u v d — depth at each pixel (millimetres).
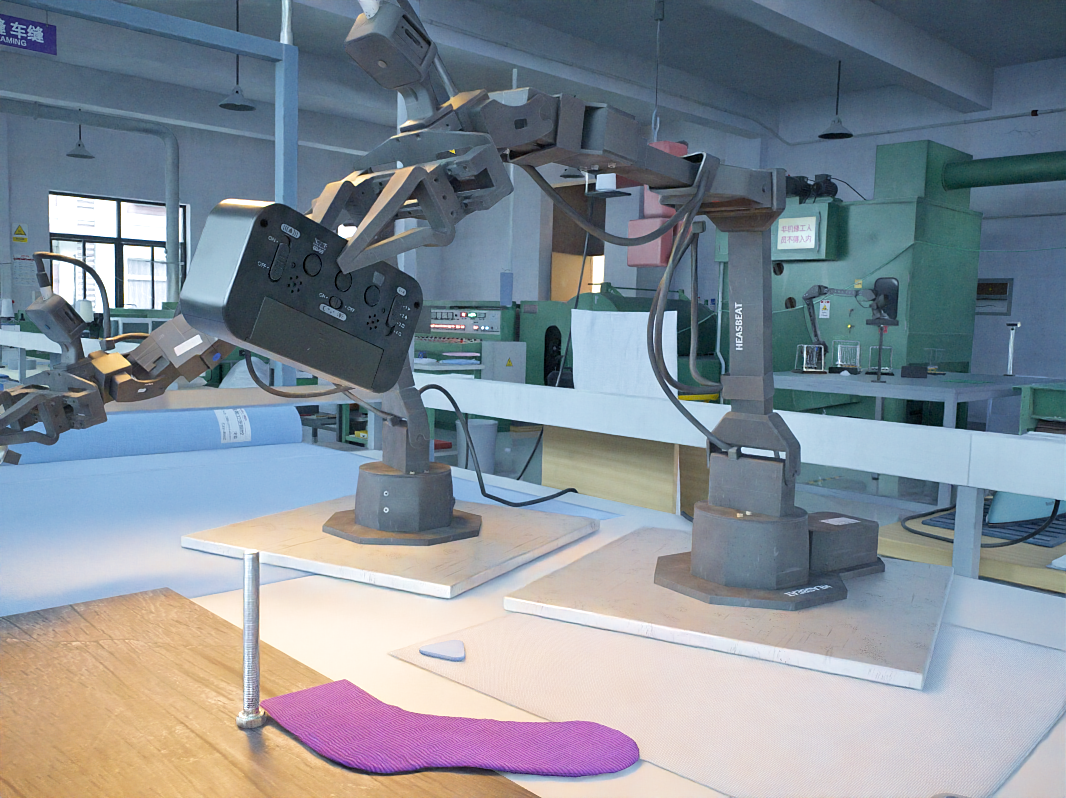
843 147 11609
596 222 16268
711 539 1001
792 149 12122
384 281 612
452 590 994
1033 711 741
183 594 985
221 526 1231
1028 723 718
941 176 8491
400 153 653
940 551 1501
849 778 623
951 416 4847
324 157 15657
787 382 5520
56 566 1076
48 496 1466
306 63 10443
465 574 1036
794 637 858
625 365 2273
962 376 6121
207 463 1816
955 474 1405
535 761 625
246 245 523
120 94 11664
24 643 825
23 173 12553
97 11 1900
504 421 9367
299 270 555
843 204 8544
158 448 1926
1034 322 10095
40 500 1435
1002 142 10255
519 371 9192
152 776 598
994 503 1628
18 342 4915
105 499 1456
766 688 774
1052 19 8625
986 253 10426
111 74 11571
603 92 10050
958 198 8784
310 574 1074
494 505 1419
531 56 9162
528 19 9071
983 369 10502
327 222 628
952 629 939
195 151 14141
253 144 14771
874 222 8351
